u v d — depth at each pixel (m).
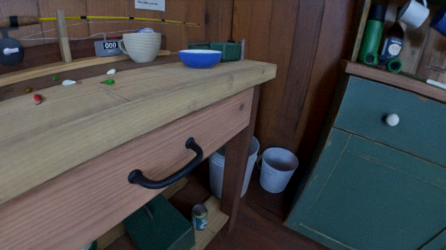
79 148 0.112
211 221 0.679
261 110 1.153
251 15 0.936
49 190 0.112
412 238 0.390
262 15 0.896
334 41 0.729
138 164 0.193
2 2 0.222
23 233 0.094
